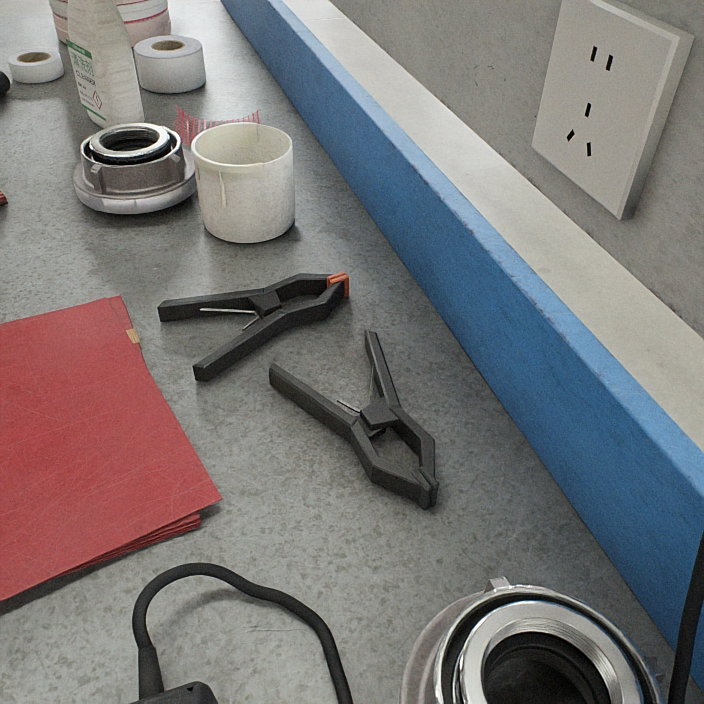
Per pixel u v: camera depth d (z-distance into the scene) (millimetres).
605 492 394
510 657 328
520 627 315
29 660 355
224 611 377
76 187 675
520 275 450
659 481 346
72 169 759
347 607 380
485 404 499
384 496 436
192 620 372
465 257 506
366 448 441
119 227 671
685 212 304
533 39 385
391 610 379
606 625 319
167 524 407
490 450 467
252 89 944
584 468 410
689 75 287
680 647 310
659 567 361
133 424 465
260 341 537
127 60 781
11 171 752
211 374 509
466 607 322
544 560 404
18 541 396
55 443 452
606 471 389
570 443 420
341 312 577
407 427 458
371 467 433
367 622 373
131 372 504
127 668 352
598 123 334
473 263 495
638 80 303
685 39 279
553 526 422
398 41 560
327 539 412
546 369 429
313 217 692
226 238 649
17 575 380
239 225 635
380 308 582
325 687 347
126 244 648
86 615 373
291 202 656
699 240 300
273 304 555
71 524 405
